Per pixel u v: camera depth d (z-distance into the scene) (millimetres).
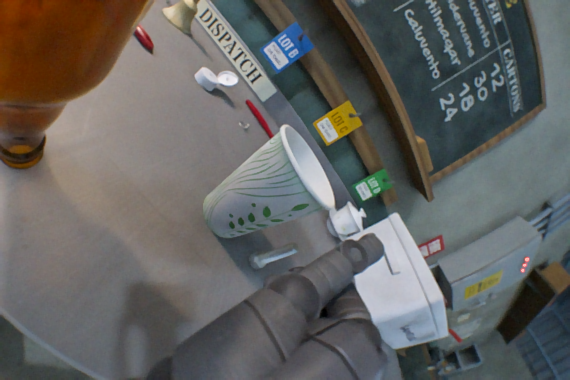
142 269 98
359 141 564
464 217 662
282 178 122
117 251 91
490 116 440
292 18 429
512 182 542
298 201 124
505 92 391
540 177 496
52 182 73
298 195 121
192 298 115
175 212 144
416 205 668
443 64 411
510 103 400
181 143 190
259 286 176
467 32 349
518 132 449
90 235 82
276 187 125
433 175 572
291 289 55
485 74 388
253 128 390
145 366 65
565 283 518
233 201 145
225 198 151
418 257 365
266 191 129
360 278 430
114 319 69
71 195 81
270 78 510
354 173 643
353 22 353
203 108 263
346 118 507
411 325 323
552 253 697
